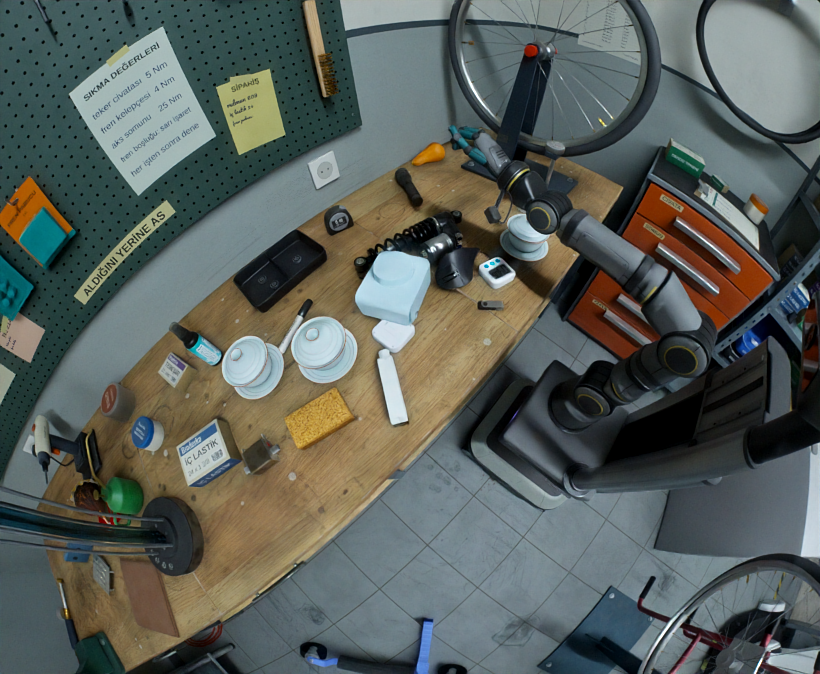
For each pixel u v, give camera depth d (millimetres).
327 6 371
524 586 876
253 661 653
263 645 723
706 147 664
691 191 637
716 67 384
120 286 432
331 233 713
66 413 403
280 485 417
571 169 849
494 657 695
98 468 398
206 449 412
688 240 702
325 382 492
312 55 445
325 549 1020
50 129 144
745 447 160
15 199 133
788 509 244
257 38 342
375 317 551
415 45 602
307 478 423
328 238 718
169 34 215
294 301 617
